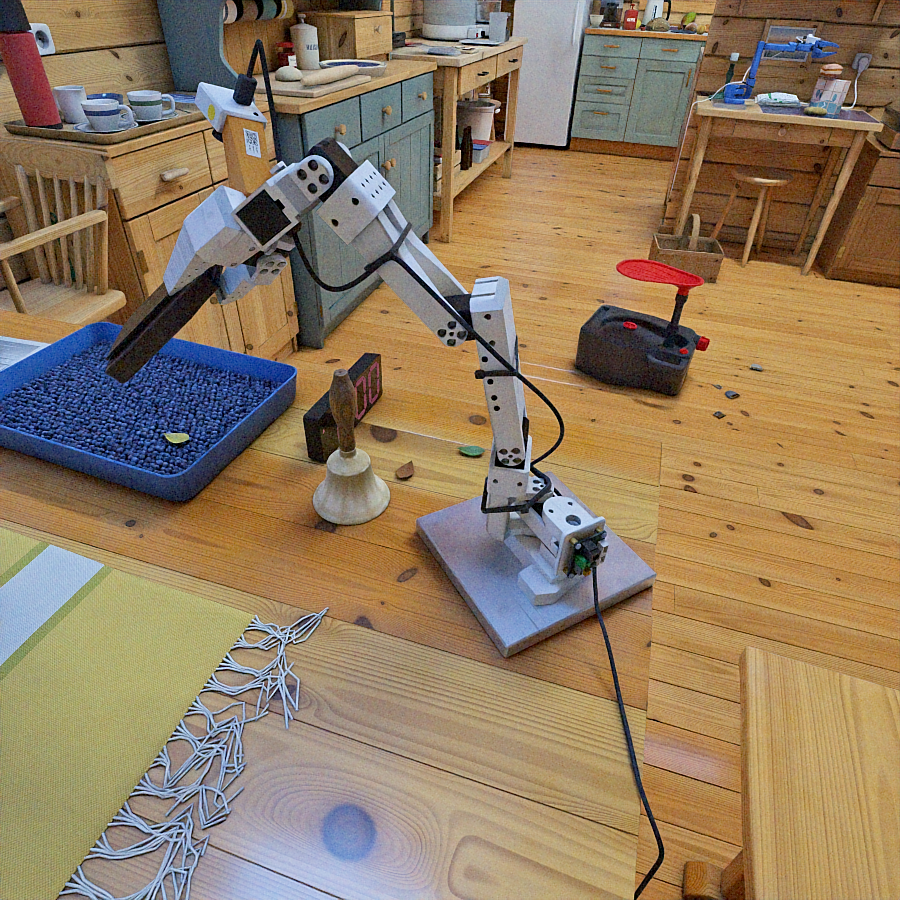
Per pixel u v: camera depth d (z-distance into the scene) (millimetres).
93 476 667
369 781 425
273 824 401
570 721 464
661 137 5003
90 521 613
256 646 505
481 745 447
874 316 2796
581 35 4805
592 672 497
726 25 2986
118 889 369
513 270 3092
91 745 436
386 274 411
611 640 522
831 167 3111
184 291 454
